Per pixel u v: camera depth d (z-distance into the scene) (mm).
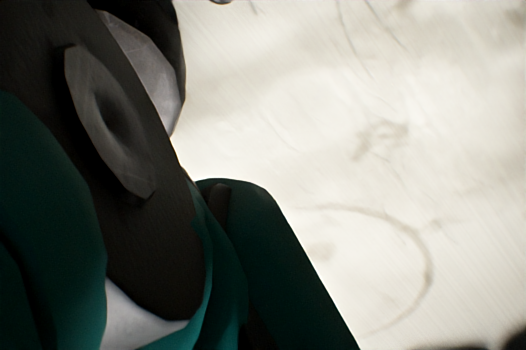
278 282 75
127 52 296
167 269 57
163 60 300
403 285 411
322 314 79
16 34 52
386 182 369
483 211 382
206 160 359
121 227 54
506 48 328
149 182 59
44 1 58
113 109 59
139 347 60
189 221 64
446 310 423
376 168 364
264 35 321
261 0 312
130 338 54
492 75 336
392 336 435
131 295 51
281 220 79
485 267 405
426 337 436
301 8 315
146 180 59
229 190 80
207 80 333
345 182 369
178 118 319
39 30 55
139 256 54
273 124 348
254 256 74
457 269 405
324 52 327
